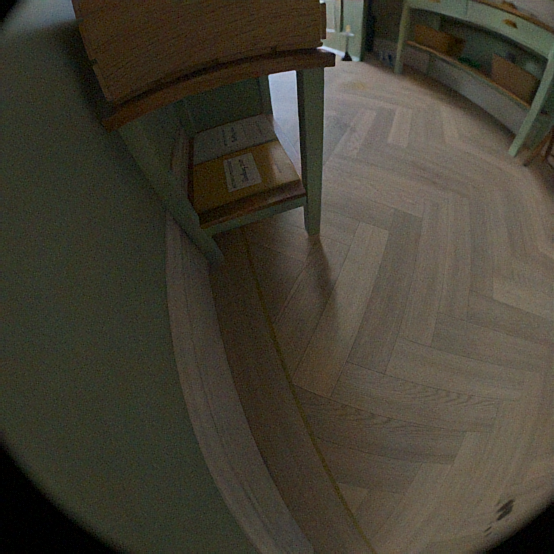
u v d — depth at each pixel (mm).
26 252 78
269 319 478
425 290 493
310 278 530
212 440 210
